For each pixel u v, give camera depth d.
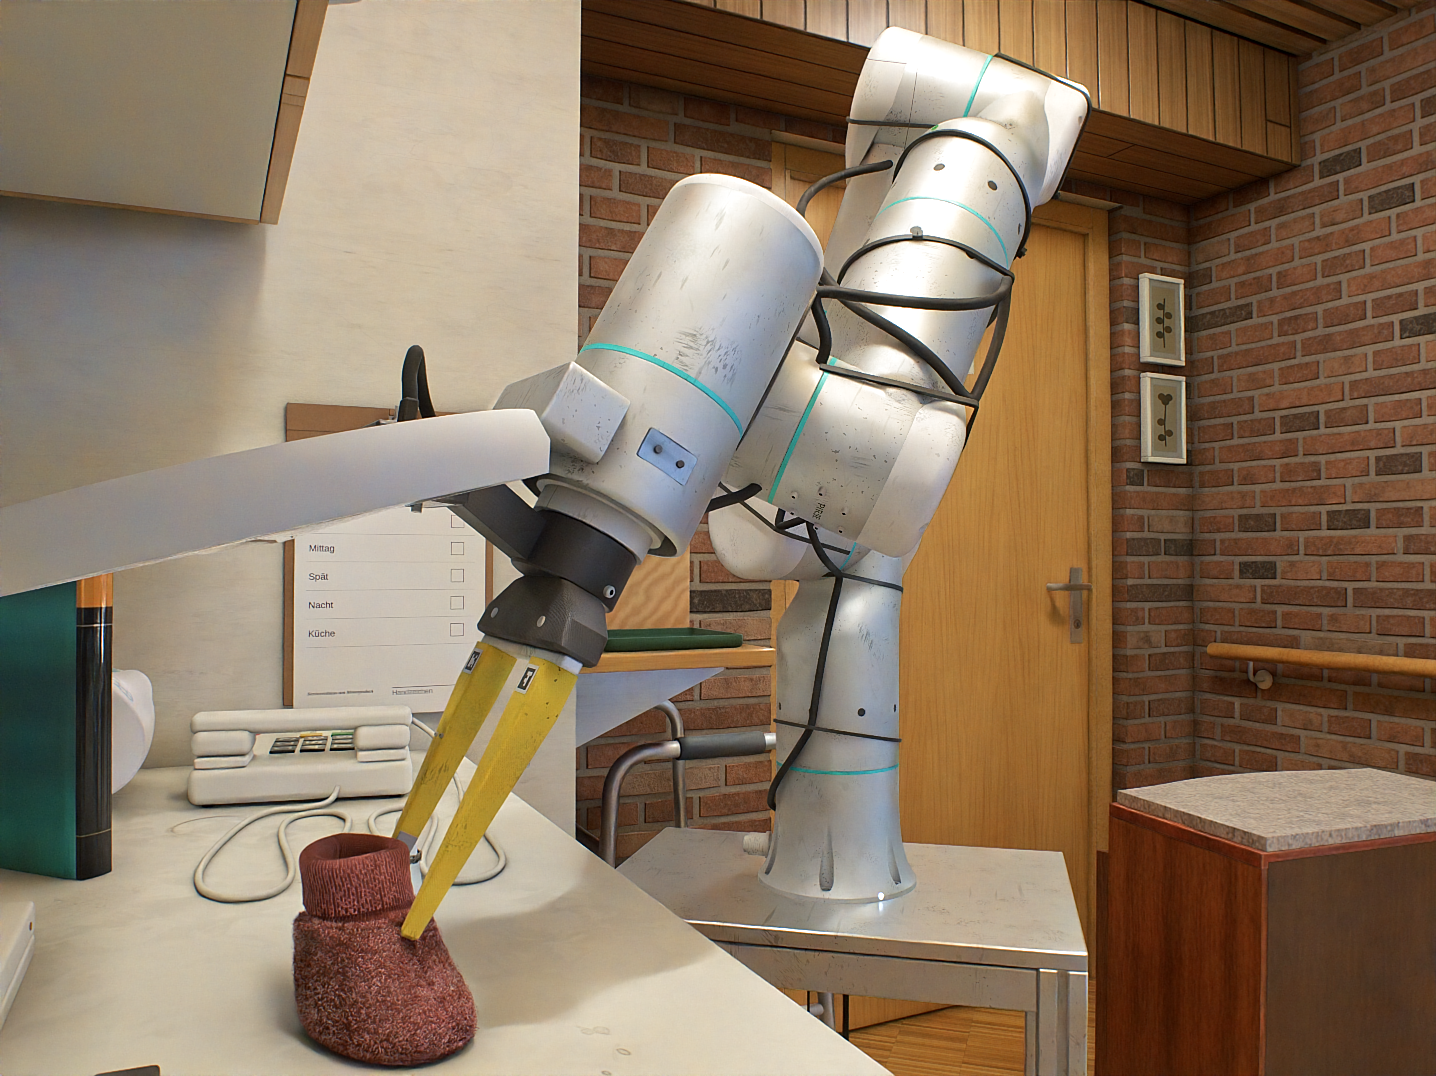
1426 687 2.339
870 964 0.906
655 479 0.514
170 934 0.600
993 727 2.677
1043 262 2.783
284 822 0.845
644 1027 0.487
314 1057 0.453
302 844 0.798
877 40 0.849
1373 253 2.455
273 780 0.920
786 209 0.554
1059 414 2.796
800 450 0.620
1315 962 1.537
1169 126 2.413
